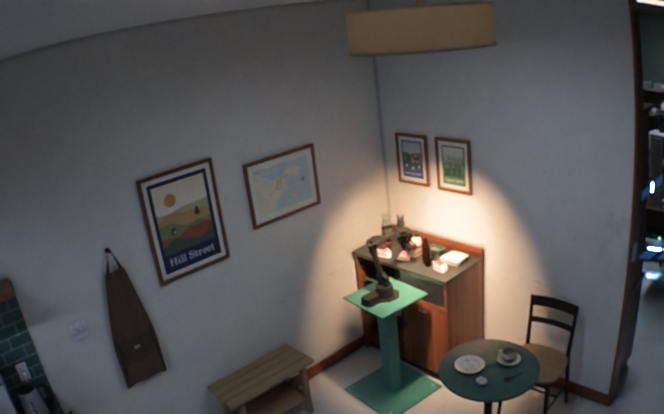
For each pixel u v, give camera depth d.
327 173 4.140
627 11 2.631
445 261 3.986
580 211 3.315
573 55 3.007
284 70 3.701
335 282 4.407
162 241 3.313
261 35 3.521
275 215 3.872
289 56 3.706
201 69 3.281
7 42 1.557
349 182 4.310
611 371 3.444
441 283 3.776
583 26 2.887
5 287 2.540
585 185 3.232
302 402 4.128
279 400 3.930
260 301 3.931
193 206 3.419
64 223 2.871
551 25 3.046
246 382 3.701
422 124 4.098
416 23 1.850
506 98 3.475
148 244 3.262
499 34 3.346
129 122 3.034
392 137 4.377
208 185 3.465
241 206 3.678
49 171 2.758
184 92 3.236
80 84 2.783
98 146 2.933
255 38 3.495
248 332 3.907
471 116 3.737
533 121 3.378
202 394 3.722
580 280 3.461
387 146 4.451
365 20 1.945
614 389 3.532
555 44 3.073
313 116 3.948
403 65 4.045
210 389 3.658
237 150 3.575
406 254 4.025
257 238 3.815
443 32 1.856
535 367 2.997
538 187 3.507
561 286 3.594
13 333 2.726
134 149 3.089
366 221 4.519
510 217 3.757
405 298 3.802
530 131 3.419
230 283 3.728
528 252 3.728
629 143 2.913
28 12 1.014
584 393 3.666
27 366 2.808
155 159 3.194
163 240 3.317
